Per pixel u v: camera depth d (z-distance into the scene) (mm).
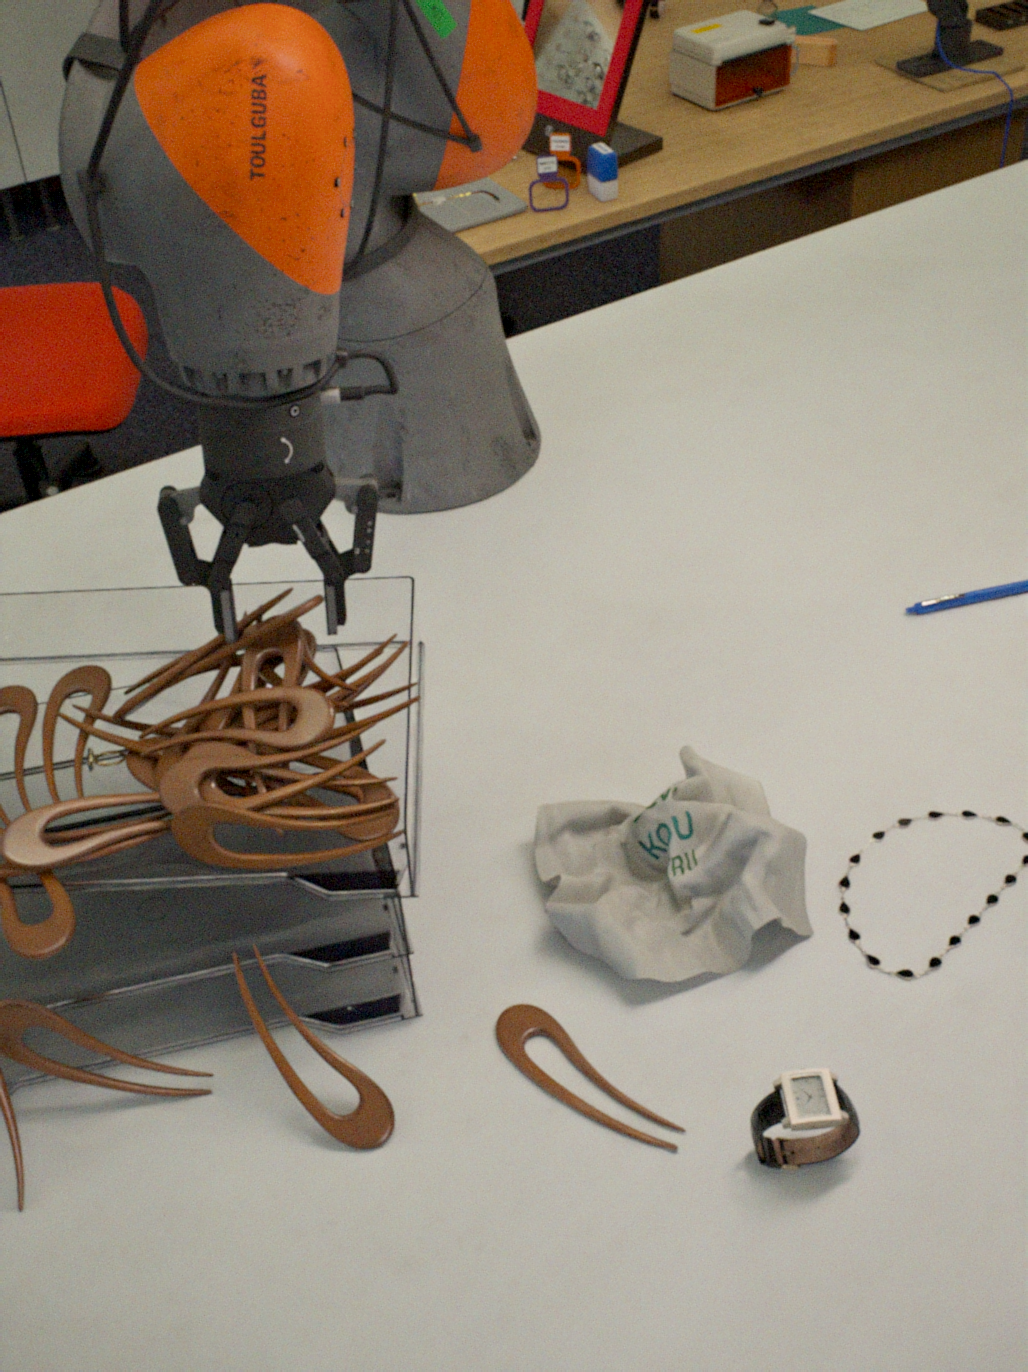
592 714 1271
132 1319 896
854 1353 860
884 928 1086
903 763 1210
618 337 1748
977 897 1104
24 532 1511
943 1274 892
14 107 3952
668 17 3091
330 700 969
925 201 1977
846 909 1098
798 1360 859
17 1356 882
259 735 980
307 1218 939
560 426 1610
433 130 1283
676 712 1267
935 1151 952
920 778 1196
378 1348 876
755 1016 1035
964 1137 959
